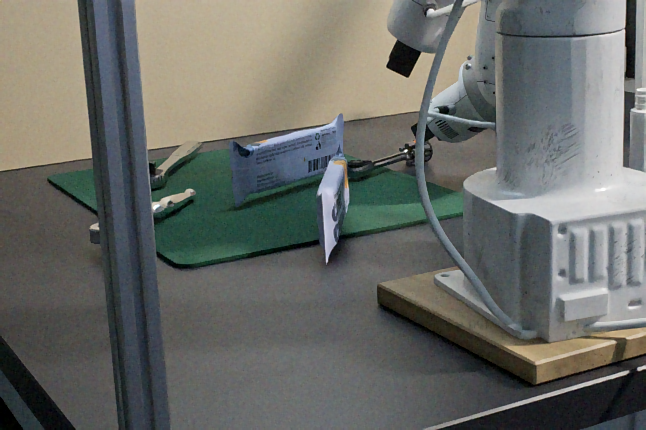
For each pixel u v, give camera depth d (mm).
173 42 1368
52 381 715
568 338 702
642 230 702
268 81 1435
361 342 755
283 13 1426
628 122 1411
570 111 714
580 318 697
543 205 712
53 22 1298
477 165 1226
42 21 1292
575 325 702
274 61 1433
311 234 990
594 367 693
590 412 682
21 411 820
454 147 1318
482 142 1337
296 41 1442
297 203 1093
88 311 837
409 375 700
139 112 517
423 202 744
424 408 654
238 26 1402
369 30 1487
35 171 1297
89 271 929
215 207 1093
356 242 974
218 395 684
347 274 892
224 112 1416
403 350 738
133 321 535
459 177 1179
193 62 1384
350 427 635
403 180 1162
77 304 853
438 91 1554
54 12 1296
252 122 1436
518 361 684
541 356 679
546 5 703
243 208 1084
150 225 530
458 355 726
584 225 688
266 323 797
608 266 700
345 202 1004
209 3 1379
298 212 1062
